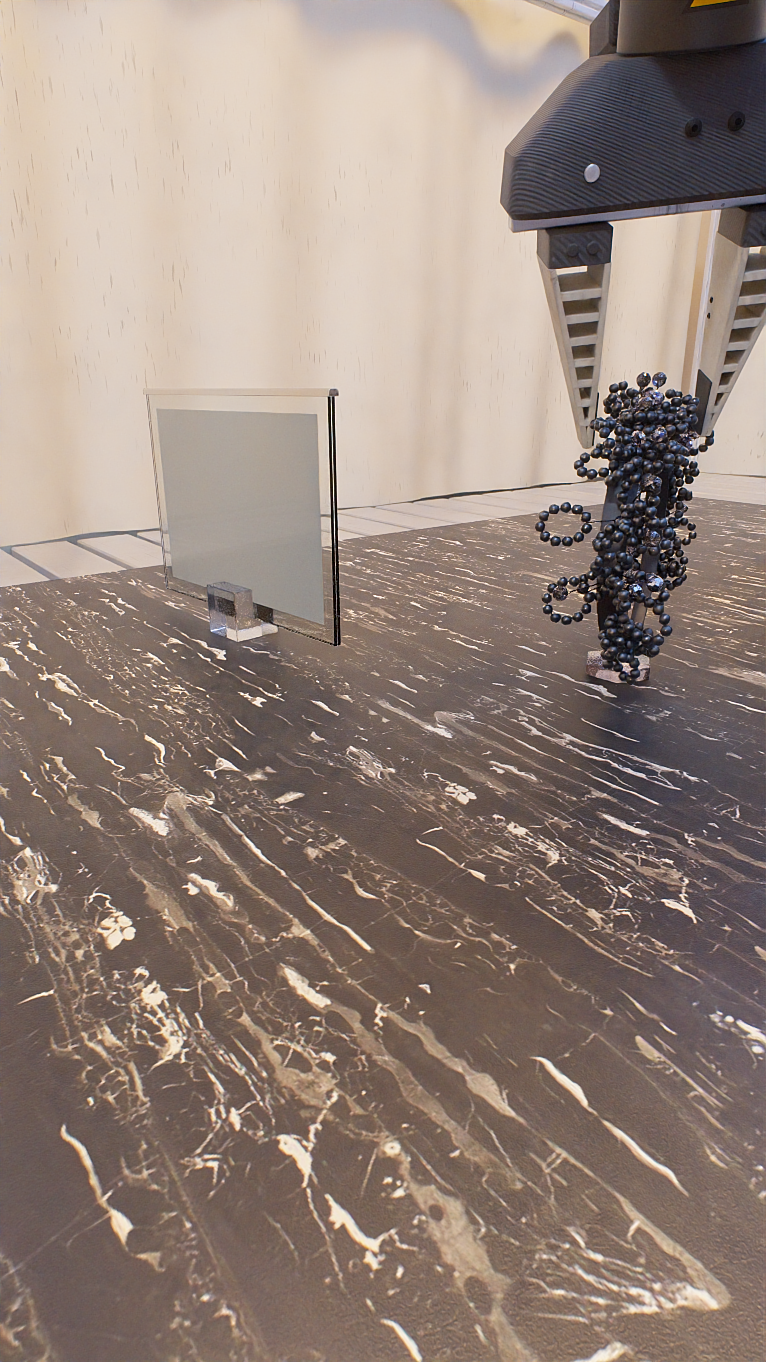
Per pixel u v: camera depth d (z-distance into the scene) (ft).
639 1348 0.390
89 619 1.614
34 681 1.276
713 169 0.950
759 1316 0.403
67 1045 0.571
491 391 3.425
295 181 2.617
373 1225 0.448
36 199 2.214
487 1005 0.606
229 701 1.192
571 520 2.750
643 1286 0.417
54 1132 0.505
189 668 1.331
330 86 2.627
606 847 0.812
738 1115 0.514
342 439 3.003
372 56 2.658
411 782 0.946
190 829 0.849
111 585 1.887
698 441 4.183
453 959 0.655
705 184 0.960
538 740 1.056
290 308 2.724
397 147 2.788
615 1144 0.495
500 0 2.930
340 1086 0.537
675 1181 0.472
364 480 3.069
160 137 2.349
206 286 2.567
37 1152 0.492
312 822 0.861
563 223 1.023
